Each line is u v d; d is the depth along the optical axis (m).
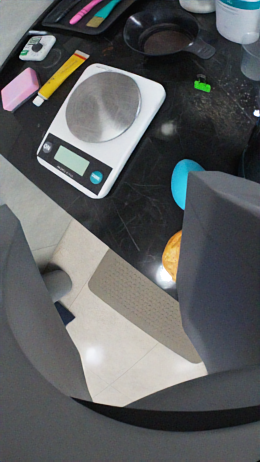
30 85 0.398
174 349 1.319
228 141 0.325
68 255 1.498
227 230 0.058
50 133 0.394
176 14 0.272
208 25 0.299
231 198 0.053
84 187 0.381
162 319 1.322
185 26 0.290
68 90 0.406
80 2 0.373
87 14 0.371
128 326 1.409
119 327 1.431
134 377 1.438
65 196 0.426
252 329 0.053
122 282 1.383
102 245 1.411
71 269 1.501
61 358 0.055
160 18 0.292
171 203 0.365
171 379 1.349
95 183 0.370
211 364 0.081
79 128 0.364
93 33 0.353
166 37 0.326
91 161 0.372
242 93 0.305
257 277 0.050
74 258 1.485
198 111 0.334
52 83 0.393
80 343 1.550
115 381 1.495
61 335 0.066
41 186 0.443
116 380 1.491
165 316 1.317
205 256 0.071
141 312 1.363
